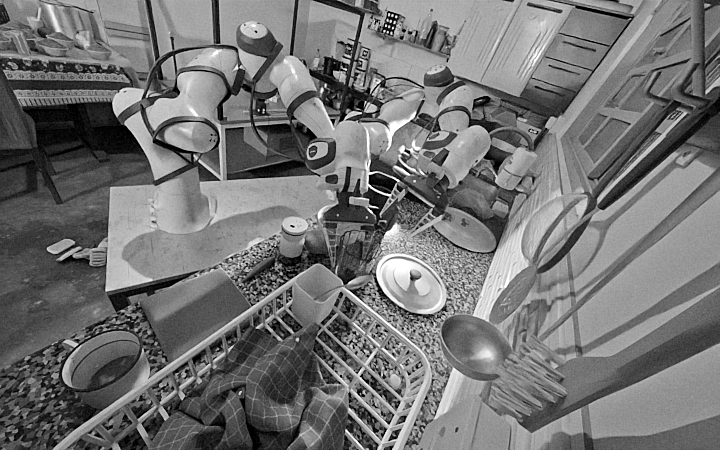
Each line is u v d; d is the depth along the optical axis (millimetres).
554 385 162
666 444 140
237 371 418
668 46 782
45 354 388
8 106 1370
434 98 976
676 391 151
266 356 404
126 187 893
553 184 777
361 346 533
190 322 471
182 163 701
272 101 2511
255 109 2086
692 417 137
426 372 447
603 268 293
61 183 1896
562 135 1560
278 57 744
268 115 2129
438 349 576
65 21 1944
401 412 425
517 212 1063
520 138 2541
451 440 247
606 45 1959
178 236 789
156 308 471
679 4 1145
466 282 783
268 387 370
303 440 318
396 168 1031
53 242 1526
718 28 533
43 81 1632
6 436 317
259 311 532
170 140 622
